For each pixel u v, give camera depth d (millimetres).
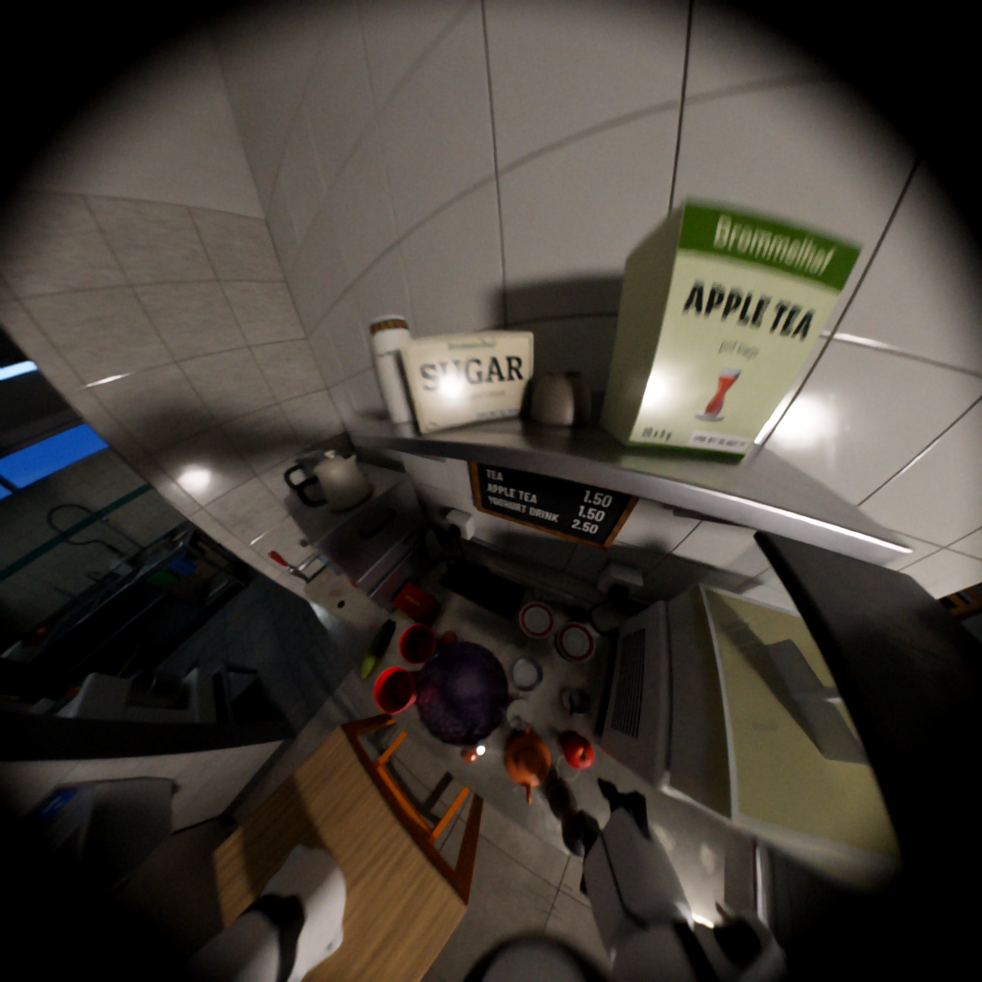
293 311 379
